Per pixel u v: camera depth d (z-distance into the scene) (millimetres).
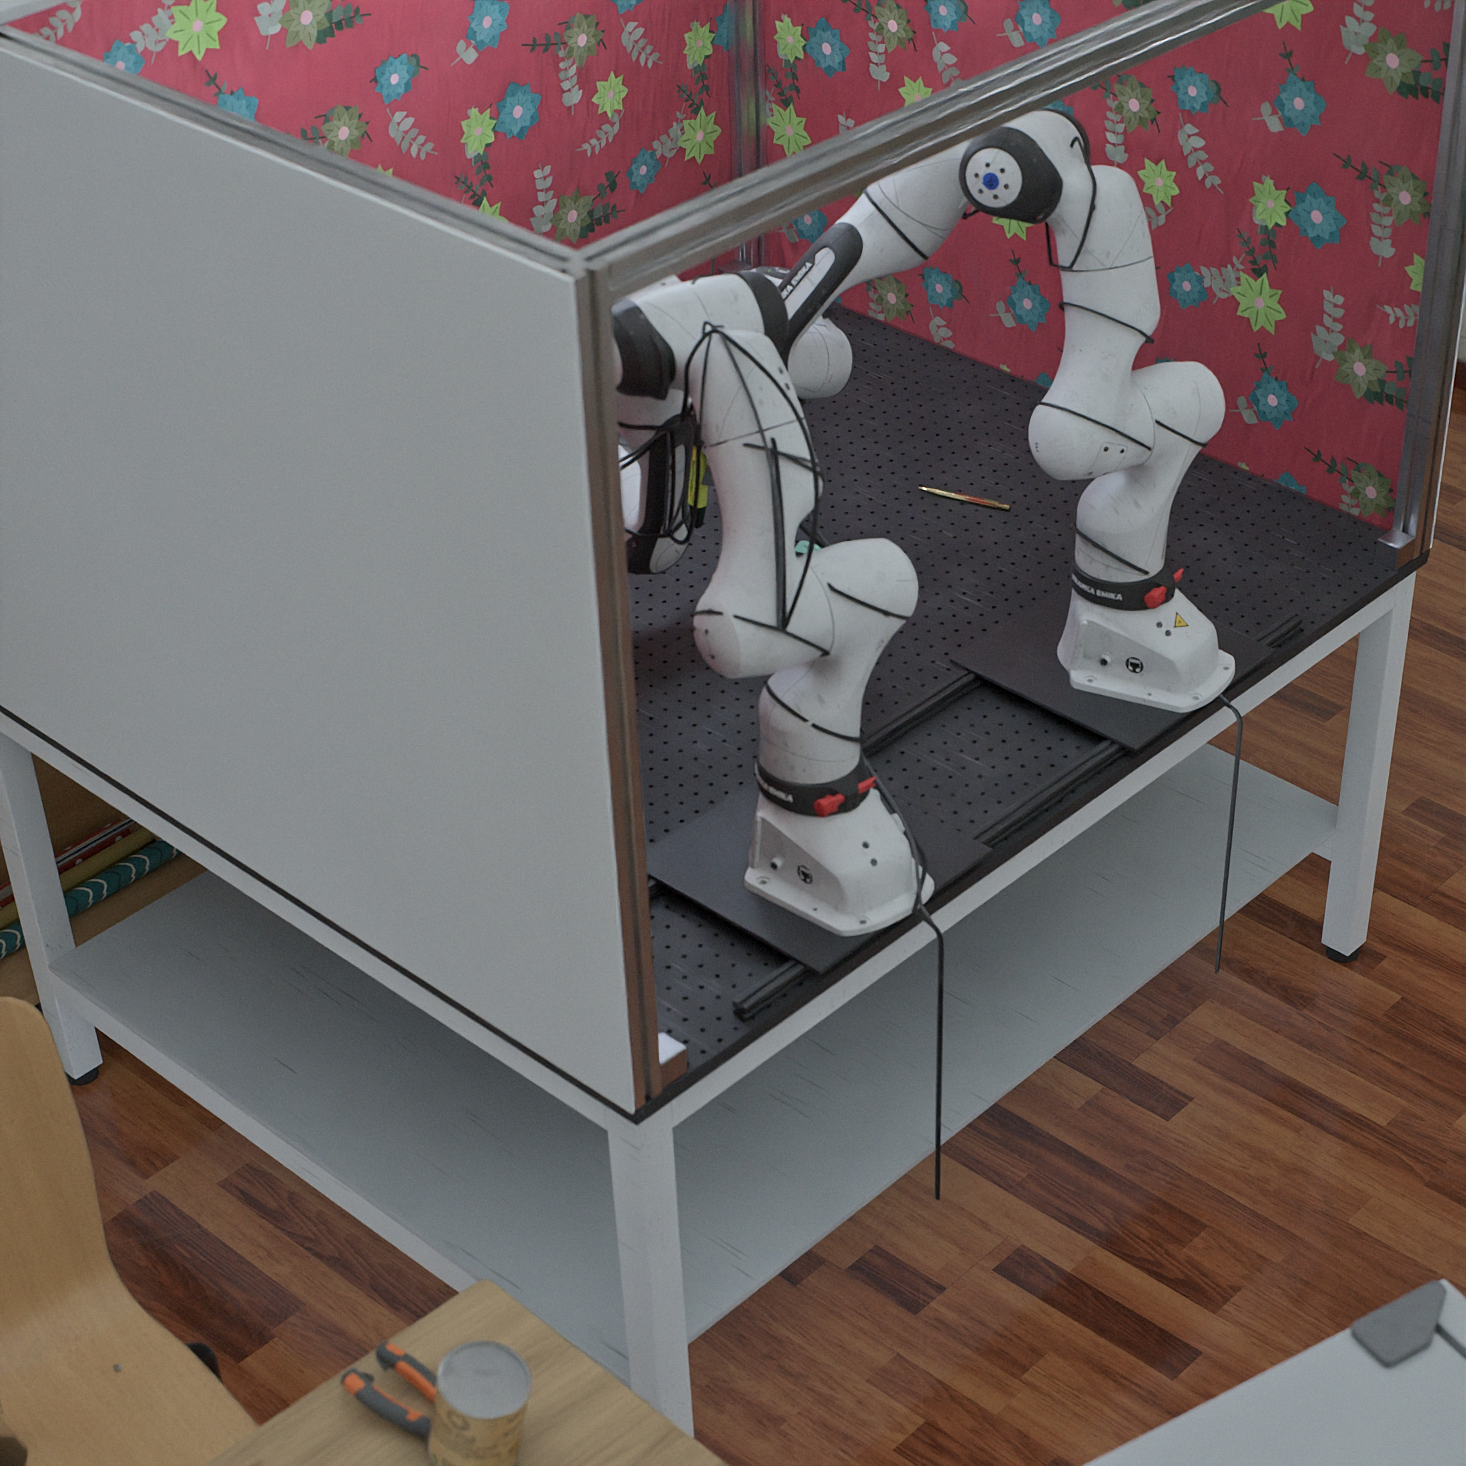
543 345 2364
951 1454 3482
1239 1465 2369
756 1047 3053
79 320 2867
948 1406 3543
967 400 4091
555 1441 2527
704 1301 3352
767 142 4246
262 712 3012
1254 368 3837
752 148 4227
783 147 4229
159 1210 3785
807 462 2925
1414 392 3626
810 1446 3488
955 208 3255
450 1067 3665
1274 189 3659
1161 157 3757
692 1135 3573
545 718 2646
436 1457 2468
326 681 2887
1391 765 4623
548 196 3996
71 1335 2994
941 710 3480
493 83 3815
